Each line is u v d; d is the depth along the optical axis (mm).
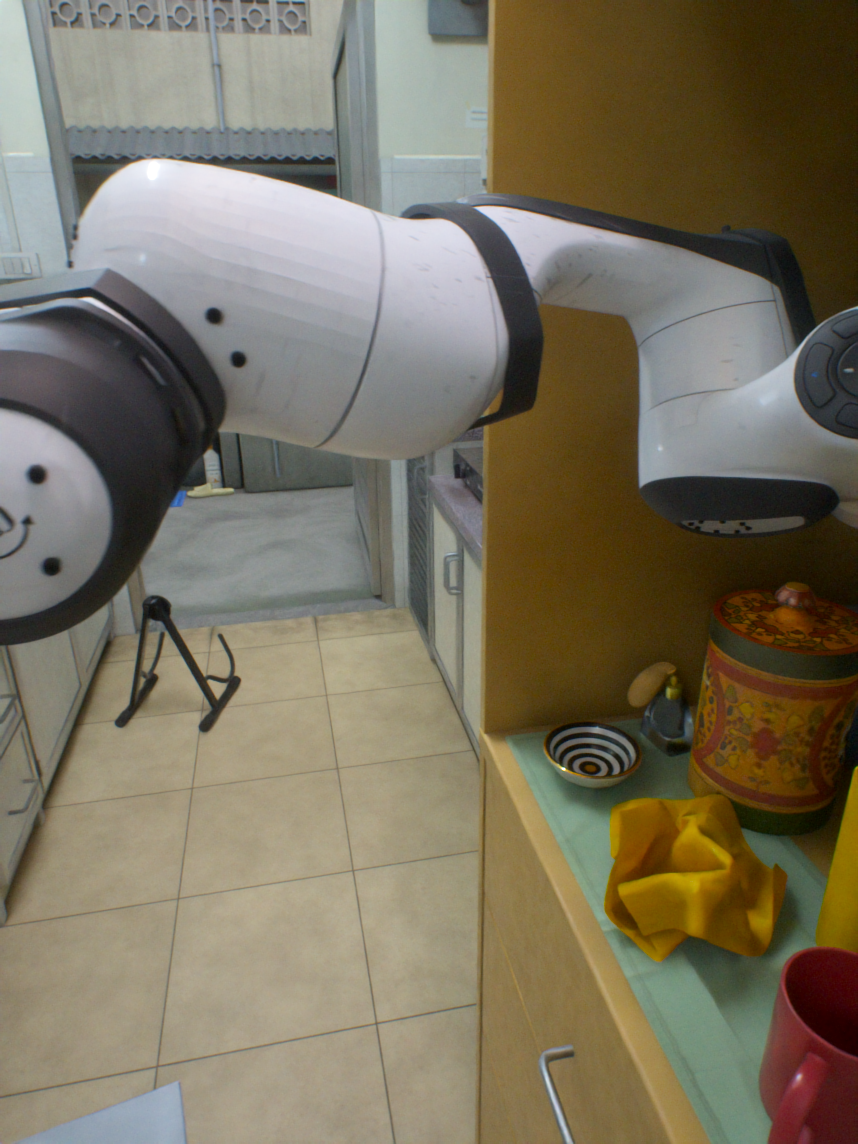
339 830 1954
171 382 271
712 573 882
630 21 655
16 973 1578
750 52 683
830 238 762
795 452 403
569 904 665
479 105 2552
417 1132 1281
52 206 2409
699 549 866
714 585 889
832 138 726
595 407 779
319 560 3674
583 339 750
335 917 1698
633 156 696
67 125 4377
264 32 5732
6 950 1631
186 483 4871
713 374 444
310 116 4597
